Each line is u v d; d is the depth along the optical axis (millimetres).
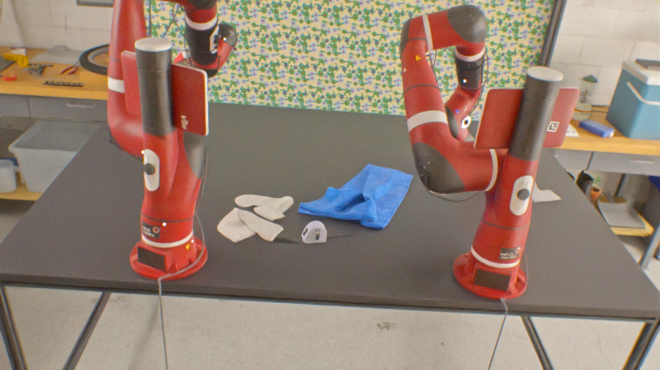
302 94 2586
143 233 1492
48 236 1620
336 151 2252
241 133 2332
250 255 1617
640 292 1602
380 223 1794
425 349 2556
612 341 2689
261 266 1577
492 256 1510
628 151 2808
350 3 2382
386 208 1892
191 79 1295
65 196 1813
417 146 1471
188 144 1438
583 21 3076
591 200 3276
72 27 3076
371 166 2152
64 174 1933
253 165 2095
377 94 2586
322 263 1611
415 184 2063
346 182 2036
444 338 2626
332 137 2366
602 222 1928
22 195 3007
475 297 1530
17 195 3003
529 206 1491
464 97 1892
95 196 1827
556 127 1423
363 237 1740
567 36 3117
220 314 2652
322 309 2737
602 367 2536
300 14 2405
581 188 3301
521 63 2513
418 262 1650
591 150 2804
